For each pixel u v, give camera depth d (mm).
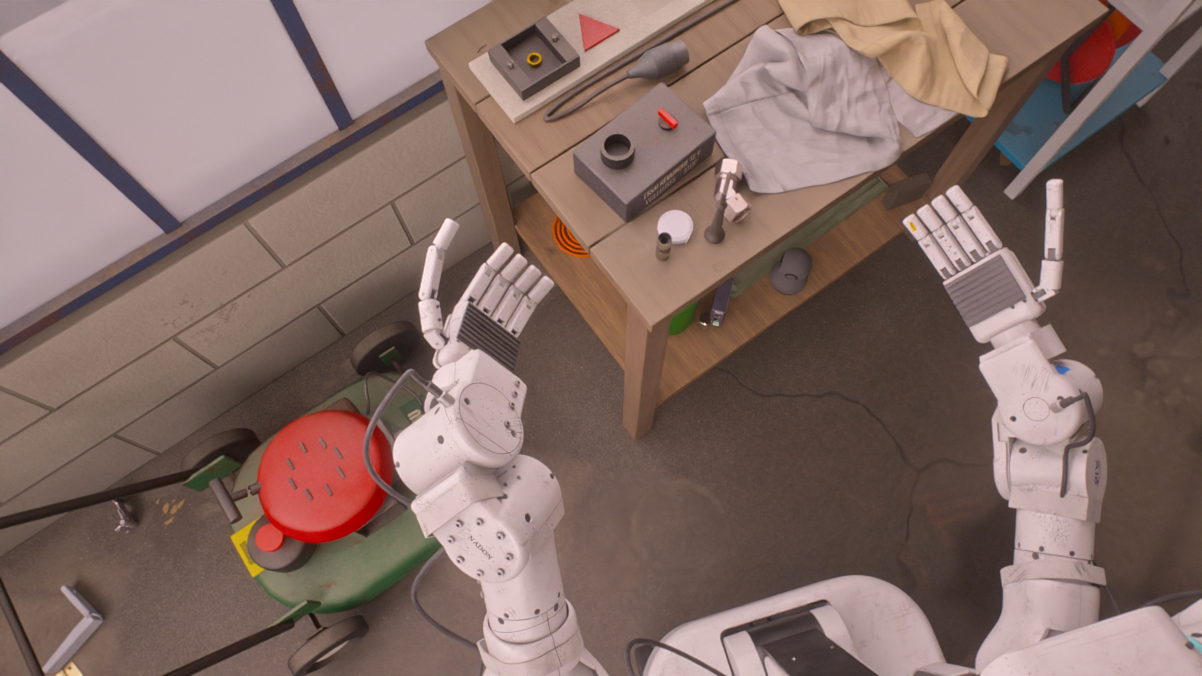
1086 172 2158
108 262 1445
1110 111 2078
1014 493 951
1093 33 1900
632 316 1284
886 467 1922
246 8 1209
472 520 727
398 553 1747
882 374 1995
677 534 1886
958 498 1894
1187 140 2178
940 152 2190
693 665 1441
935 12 1361
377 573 1738
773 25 1368
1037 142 2055
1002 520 1875
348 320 2017
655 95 1259
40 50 1074
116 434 1800
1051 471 921
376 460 1625
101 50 1125
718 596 1839
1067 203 2130
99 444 1791
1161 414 1944
